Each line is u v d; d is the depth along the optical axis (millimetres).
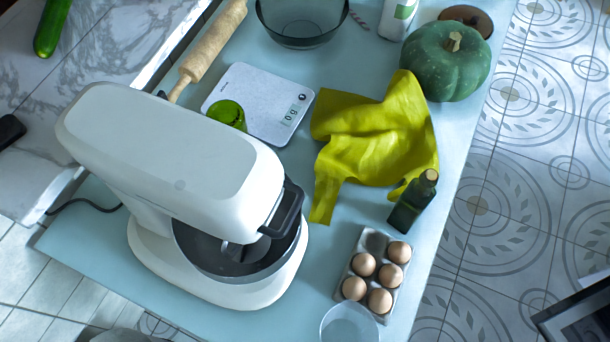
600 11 2107
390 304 701
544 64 1957
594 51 1987
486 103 1861
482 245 1561
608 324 1103
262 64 1007
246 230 494
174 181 478
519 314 1445
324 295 752
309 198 841
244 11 1043
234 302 719
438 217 817
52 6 739
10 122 652
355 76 984
